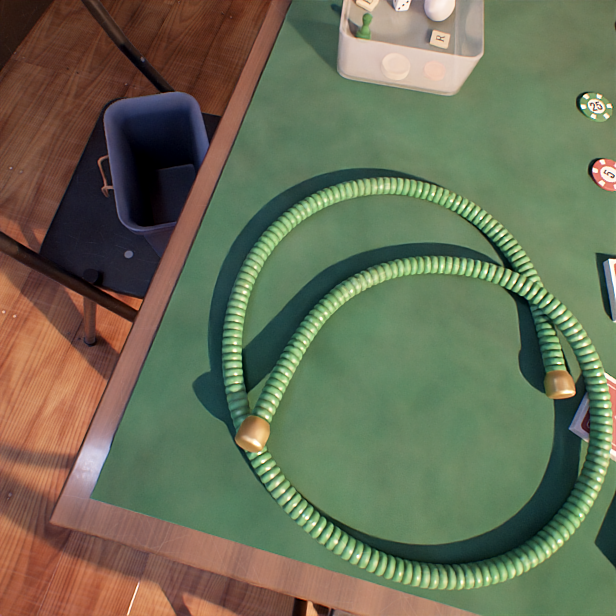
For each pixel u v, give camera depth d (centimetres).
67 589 98.4
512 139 53.9
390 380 43.3
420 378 43.6
